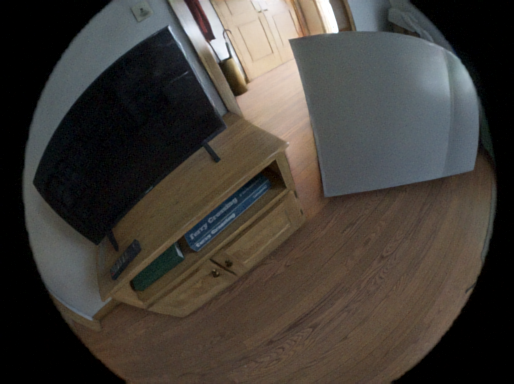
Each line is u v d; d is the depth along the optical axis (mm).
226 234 746
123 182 561
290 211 851
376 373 388
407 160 767
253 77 2513
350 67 577
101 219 558
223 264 778
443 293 478
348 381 427
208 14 1651
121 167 534
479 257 380
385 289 669
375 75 570
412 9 656
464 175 732
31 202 366
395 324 538
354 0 817
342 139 778
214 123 659
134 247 536
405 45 435
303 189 1166
